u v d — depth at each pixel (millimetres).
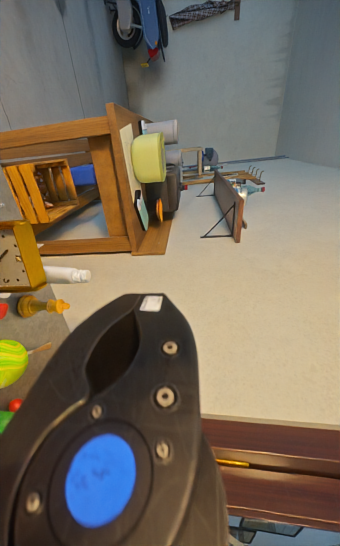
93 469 59
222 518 58
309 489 365
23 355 329
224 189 1372
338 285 702
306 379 454
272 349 525
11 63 1414
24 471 61
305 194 1664
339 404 408
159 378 80
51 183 1347
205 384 469
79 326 111
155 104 4076
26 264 297
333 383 441
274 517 343
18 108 1464
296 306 641
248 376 474
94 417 70
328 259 842
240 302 684
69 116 2082
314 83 2847
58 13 1937
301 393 432
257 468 401
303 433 388
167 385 77
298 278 758
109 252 1131
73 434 67
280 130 3948
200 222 1377
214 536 55
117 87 3487
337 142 2423
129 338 127
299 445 374
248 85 3764
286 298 676
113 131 797
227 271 848
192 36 3550
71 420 71
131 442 64
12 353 314
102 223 1597
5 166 1086
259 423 409
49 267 376
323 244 950
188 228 1308
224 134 4170
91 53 2578
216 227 1270
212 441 393
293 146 3461
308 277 757
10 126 1397
